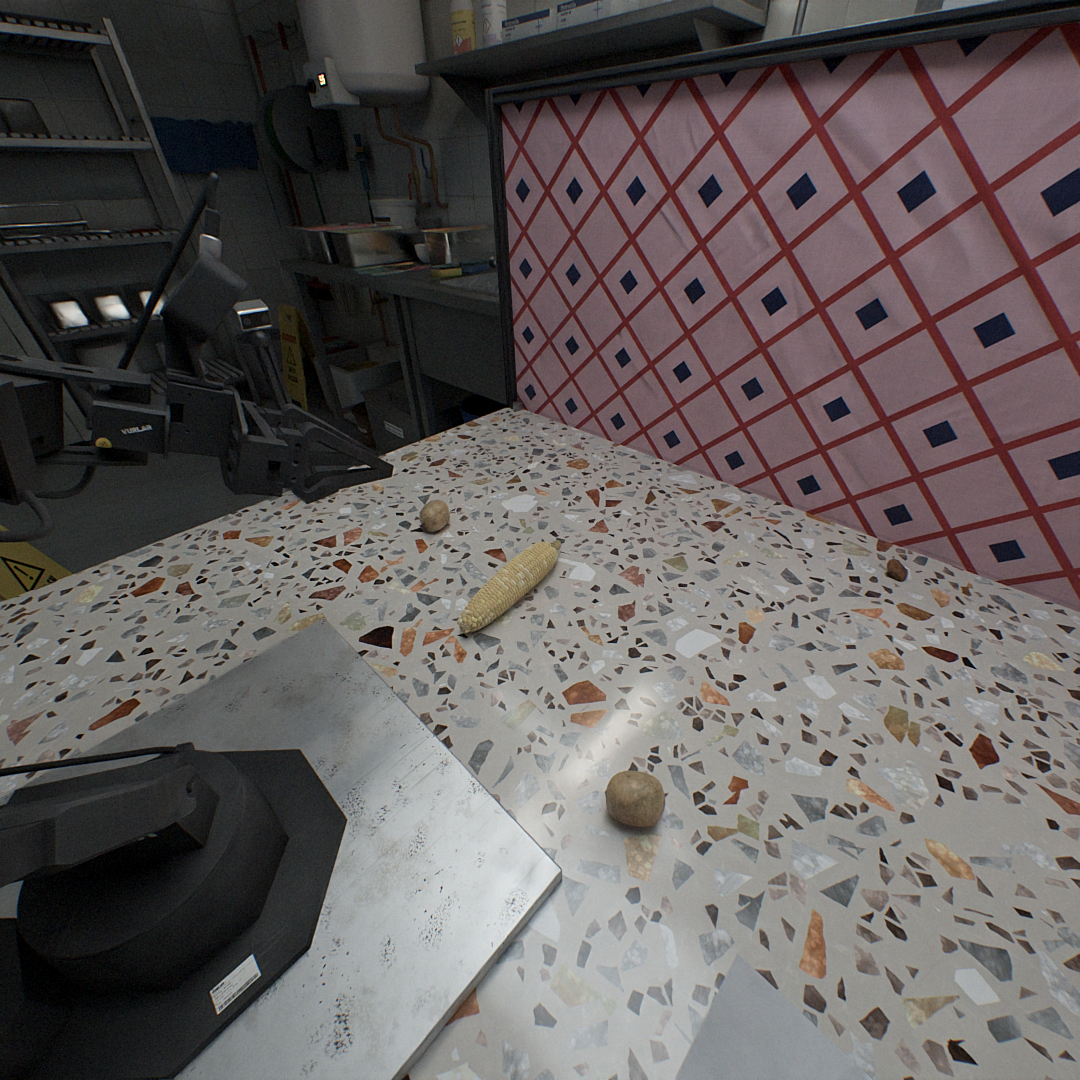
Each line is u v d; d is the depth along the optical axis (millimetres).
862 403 661
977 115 479
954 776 440
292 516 798
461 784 423
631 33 1255
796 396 716
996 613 602
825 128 560
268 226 3189
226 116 2830
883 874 380
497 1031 313
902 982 329
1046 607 609
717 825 410
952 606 612
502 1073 298
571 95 742
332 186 2802
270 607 628
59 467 2510
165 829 291
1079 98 434
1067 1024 312
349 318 3370
